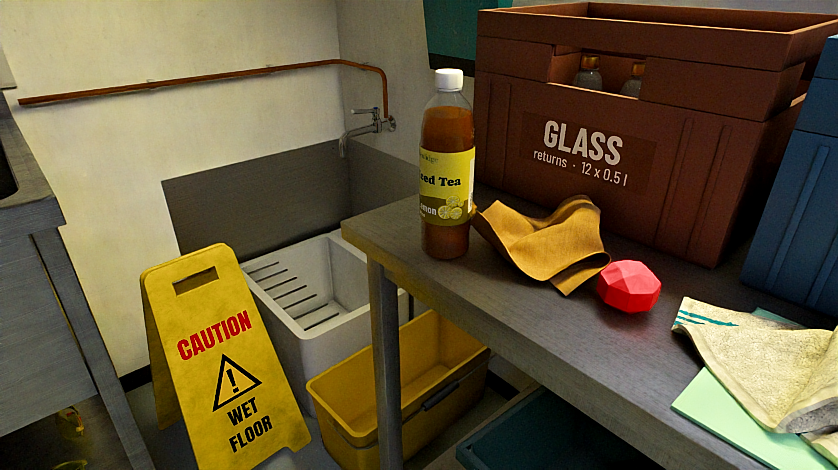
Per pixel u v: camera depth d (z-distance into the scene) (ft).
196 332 3.815
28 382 2.673
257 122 5.097
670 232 2.012
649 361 1.509
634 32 1.863
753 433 1.260
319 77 5.380
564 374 1.530
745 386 1.370
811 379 1.281
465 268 1.975
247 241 5.512
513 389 4.956
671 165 1.921
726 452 1.226
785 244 1.700
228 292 3.960
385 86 4.880
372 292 2.487
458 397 4.656
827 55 1.463
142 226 4.712
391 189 5.502
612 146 2.077
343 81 5.552
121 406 3.135
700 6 2.681
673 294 1.818
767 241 1.744
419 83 4.599
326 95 5.516
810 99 1.526
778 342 1.443
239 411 4.116
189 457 4.499
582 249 1.997
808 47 1.704
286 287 5.888
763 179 1.961
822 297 1.671
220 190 5.090
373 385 4.793
